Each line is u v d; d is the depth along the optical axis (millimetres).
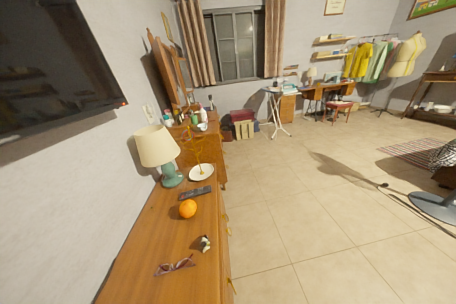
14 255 267
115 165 541
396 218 1010
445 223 947
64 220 353
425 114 2398
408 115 2610
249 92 2843
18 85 241
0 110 217
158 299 365
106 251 447
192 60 2355
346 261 825
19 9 260
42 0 301
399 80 2658
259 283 782
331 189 1303
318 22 2433
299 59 2685
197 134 1056
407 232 924
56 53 310
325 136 2252
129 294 380
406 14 2419
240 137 2451
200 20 2059
